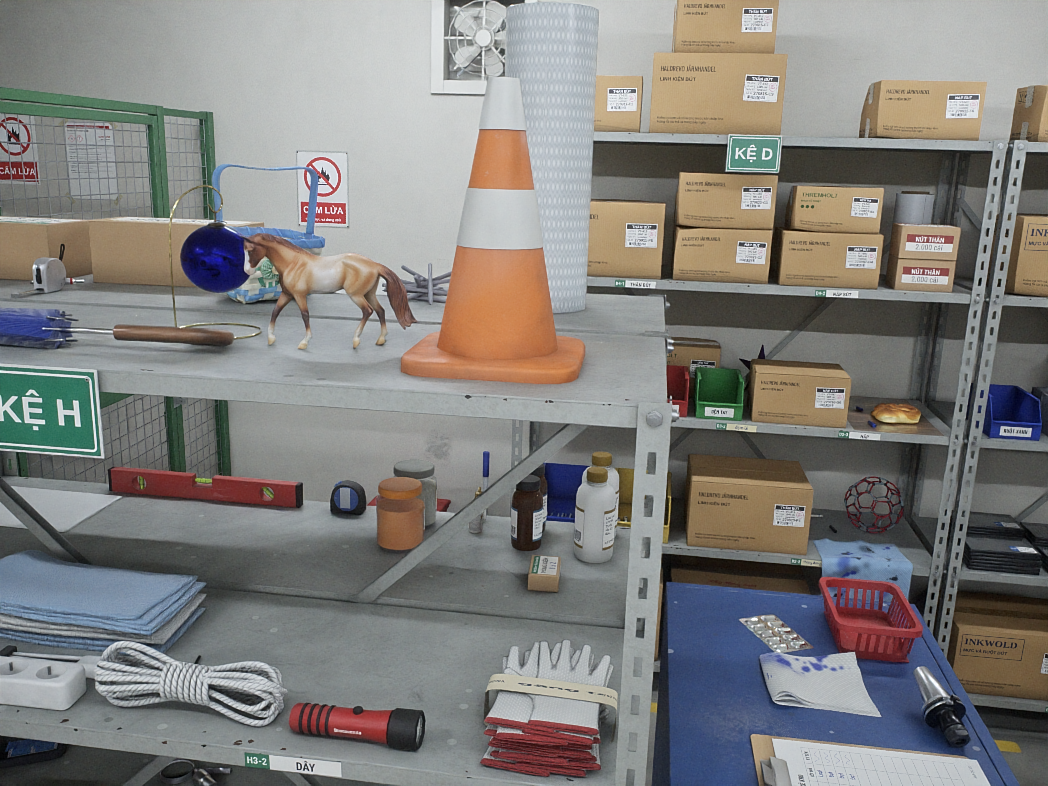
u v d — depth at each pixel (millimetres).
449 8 3481
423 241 3546
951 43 3114
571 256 1560
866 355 3400
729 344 3465
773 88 2769
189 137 3587
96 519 1891
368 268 1210
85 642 1396
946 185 3197
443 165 3466
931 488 3480
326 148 3517
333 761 1163
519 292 1108
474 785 1140
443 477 3766
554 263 1550
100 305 1543
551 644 1453
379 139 3479
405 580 1658
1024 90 2809
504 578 1677
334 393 1044
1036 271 2781
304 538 1827
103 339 1251
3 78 3642
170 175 3635
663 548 3145
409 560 1543
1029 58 3090
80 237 1852
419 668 1374
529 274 1113
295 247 1199
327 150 3518
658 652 3336
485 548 1805
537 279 1124
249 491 1993
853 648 1665
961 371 2856
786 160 3281
